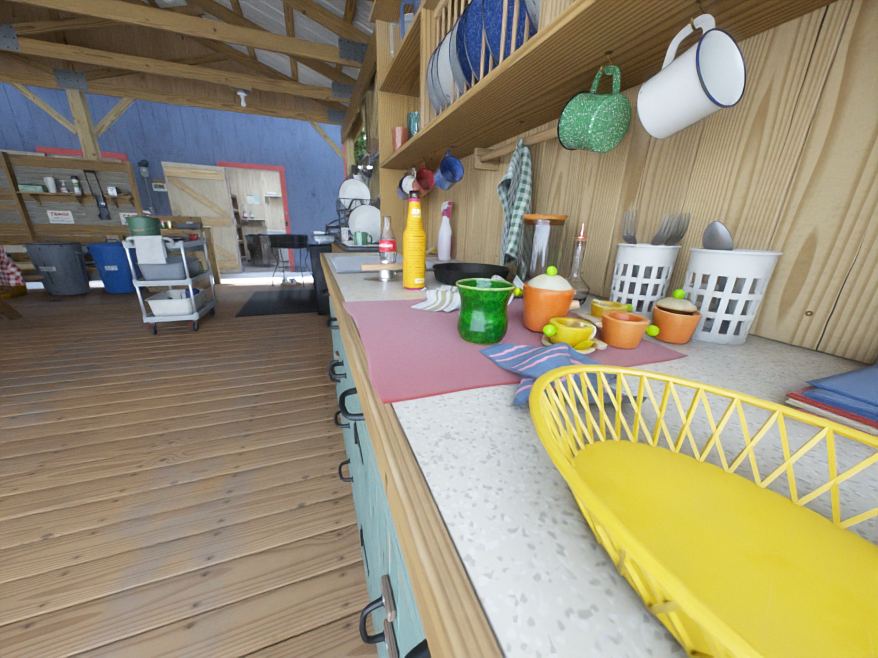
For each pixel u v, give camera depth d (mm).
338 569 1019
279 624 876
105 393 2002
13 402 1877
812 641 121
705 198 544
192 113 5686
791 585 140
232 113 5881
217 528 1150
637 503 180
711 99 378
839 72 398
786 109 444
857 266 398
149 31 4381
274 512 1214
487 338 412
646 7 414
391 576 449
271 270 7207
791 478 187
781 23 438
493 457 219
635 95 641
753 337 490
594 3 409
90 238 4824
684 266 583
